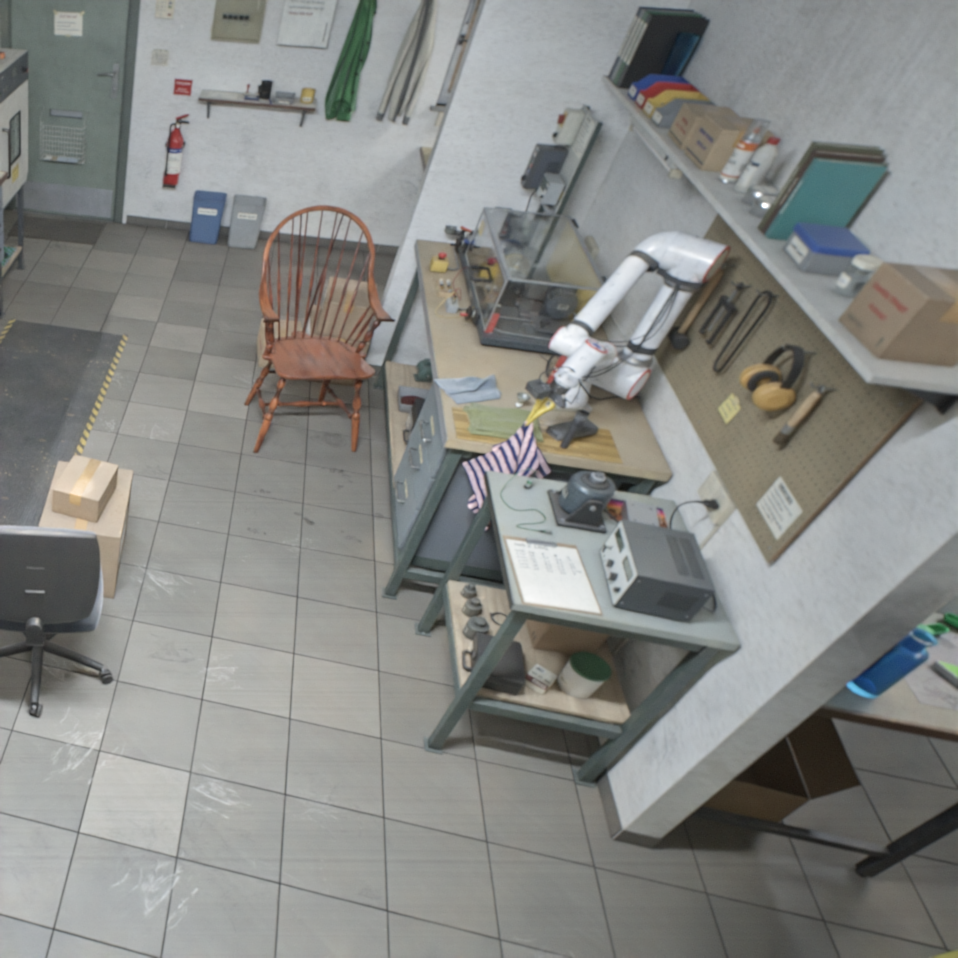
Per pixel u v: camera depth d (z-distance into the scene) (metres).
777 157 2.550
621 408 3.036
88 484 3.240
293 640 3.303
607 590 2.397
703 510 2.563
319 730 2.989
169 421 4.426
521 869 2.615
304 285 5.663
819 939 2.469
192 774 2.848
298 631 3.339
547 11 3.472
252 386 4.698
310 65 5.373
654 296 3.139
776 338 2.343
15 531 2.372
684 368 2.785
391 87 5.246
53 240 6.150
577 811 2.767
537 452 2.820
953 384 1.678
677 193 3.123
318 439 4.325
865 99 2.216
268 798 2.784
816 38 2.477
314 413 4.506
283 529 3.797
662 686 2.476
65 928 2.458
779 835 2.579
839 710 2.119
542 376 3.193
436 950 2.428
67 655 3.076
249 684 3.137
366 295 4.491
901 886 2.593
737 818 2.590
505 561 2.481
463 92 3.745
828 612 1.987
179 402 4.564
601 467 2.800
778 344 2.329
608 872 2.612
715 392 2.582
